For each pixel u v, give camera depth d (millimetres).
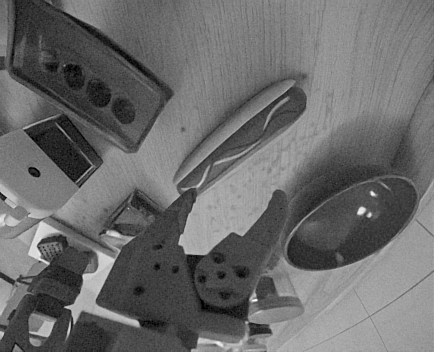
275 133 140
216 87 136
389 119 138
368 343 264
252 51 115
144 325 69
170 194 220
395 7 83
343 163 180
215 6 94
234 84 133
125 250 84
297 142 167
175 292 56
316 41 104
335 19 90
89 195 222
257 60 119
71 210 242
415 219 164
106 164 190
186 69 126
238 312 56
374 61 105
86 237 287
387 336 219
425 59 99
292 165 186
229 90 137
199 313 50
